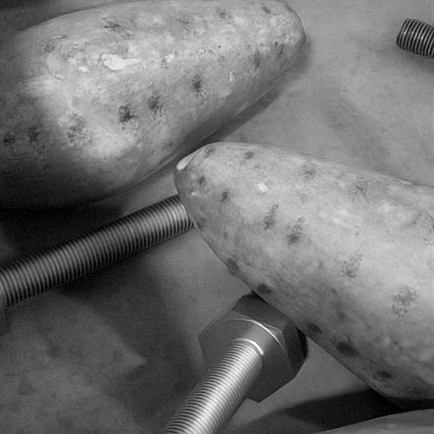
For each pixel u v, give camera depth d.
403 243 0.330
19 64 0.382
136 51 0.387
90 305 0.401
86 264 0.394
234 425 0.371
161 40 0.395
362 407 0.379
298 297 0.346
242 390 0.339
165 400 0.376
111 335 0.393
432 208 0.339
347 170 0.352
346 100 0.485
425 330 0.327
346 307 0.335
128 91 0.383
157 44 0.393
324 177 0.346
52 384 0.378
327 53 0.506
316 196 0.341
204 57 0.402
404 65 0.503
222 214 0.350
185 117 0.402
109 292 0.406
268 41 0.422
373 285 0.330
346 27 0.520
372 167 0.458
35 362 0.383
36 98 0.375
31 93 0.376
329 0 0.533
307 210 0.339
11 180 0.386
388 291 0.328
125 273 0.412
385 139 0.469
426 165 0.460
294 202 0.341
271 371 0.361
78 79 0.375
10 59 0.385
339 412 0.377
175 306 0.403
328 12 0.527
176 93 0.396
